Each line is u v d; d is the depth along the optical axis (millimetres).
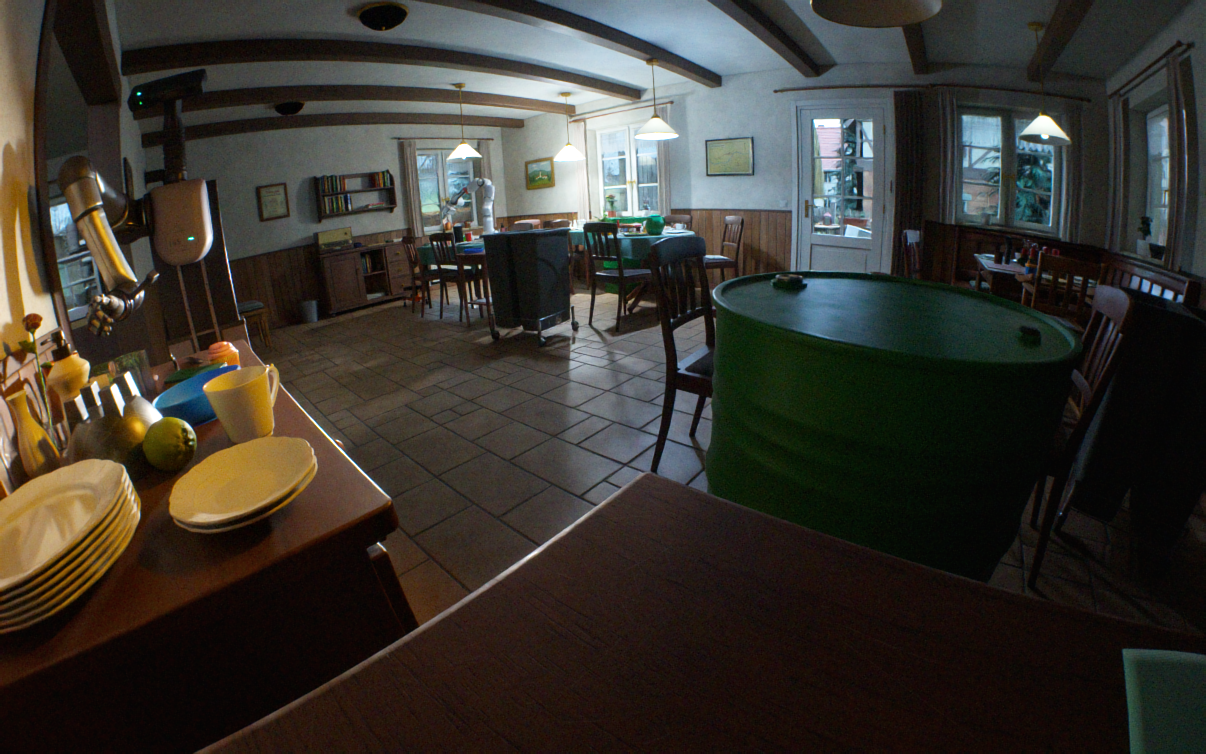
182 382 523
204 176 3797
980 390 369
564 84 4252
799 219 4389
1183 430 646
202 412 459
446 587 1226
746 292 730
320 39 2362
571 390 2623
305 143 4640
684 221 5019
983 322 524
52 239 547
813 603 133
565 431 2153
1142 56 1156
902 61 3097
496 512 1580
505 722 101
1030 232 2848
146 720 172
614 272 3779
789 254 4580
